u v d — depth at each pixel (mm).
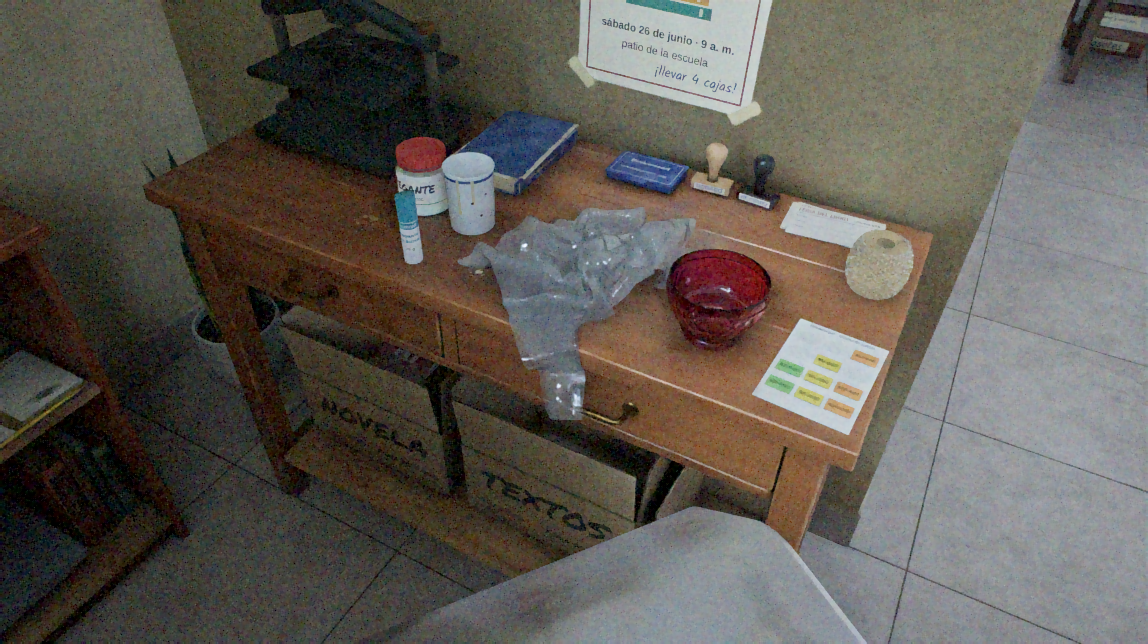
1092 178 2654
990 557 1533
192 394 1848
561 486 1249
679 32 1102
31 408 1203
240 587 1470
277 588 1469
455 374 1294
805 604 400
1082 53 3163
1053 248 2337
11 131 1436
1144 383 1906
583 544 1320
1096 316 2098
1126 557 1536
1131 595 1474
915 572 1507
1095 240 2372
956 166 1026
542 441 1182
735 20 1054
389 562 1513
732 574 413
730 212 1107
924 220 1089
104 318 1732
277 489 1642
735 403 825
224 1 1517
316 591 1465
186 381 1880
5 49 1384
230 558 1516
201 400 1833
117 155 1635
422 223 1078
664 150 1229
